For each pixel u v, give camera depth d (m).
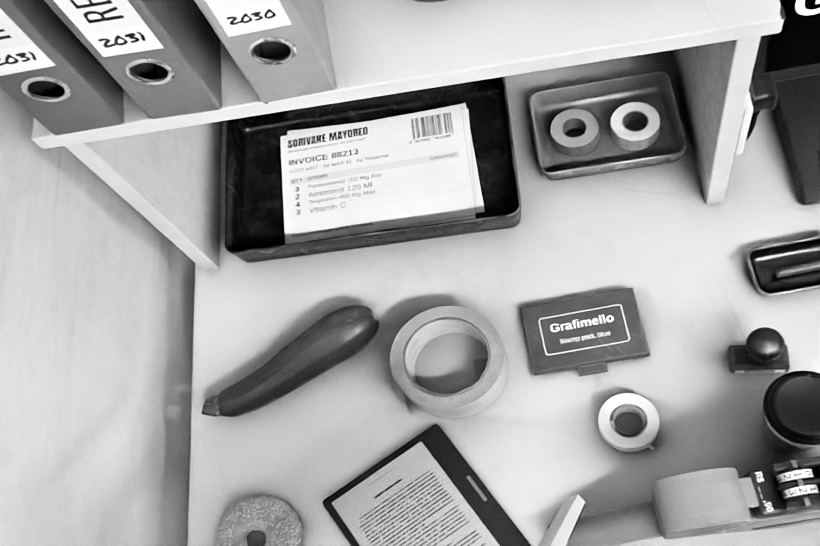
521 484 0.912
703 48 0.864
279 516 0.918
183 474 1.064
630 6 0.712
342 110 1.111
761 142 1.005
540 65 0.718
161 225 0.955
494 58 0.716
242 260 1.069
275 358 0.971
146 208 0.918
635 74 1.067
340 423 0.971
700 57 0.887
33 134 0.773
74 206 0.912
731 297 0.945
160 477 1.007
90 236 0.935
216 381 1.016
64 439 0.835
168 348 1.074
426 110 1.098
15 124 0.832
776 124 1.002
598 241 0.996
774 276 0.942
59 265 0.869
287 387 0.967
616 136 1.016
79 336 0.886
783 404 0.793
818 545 0.842
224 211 1.099
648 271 0.972
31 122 0.858
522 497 0.907
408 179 1.063
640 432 0.900
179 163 0.999
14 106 0.835
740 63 0.749
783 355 0.896
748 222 0.973
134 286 1.013
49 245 0.858
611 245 0.991
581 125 1.039
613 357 0.930
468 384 0.961
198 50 0.715
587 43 0.706
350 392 0.982
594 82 1.038
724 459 0.885
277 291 1.045
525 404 0.942
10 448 0.756
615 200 1.011
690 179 1.004
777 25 0.689
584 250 0.995
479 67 0.716
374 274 1.030
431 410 0.927
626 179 1.018
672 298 0.956
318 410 0.981
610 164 0.996
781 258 0.948
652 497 0.800
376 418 0.966
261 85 0.718
